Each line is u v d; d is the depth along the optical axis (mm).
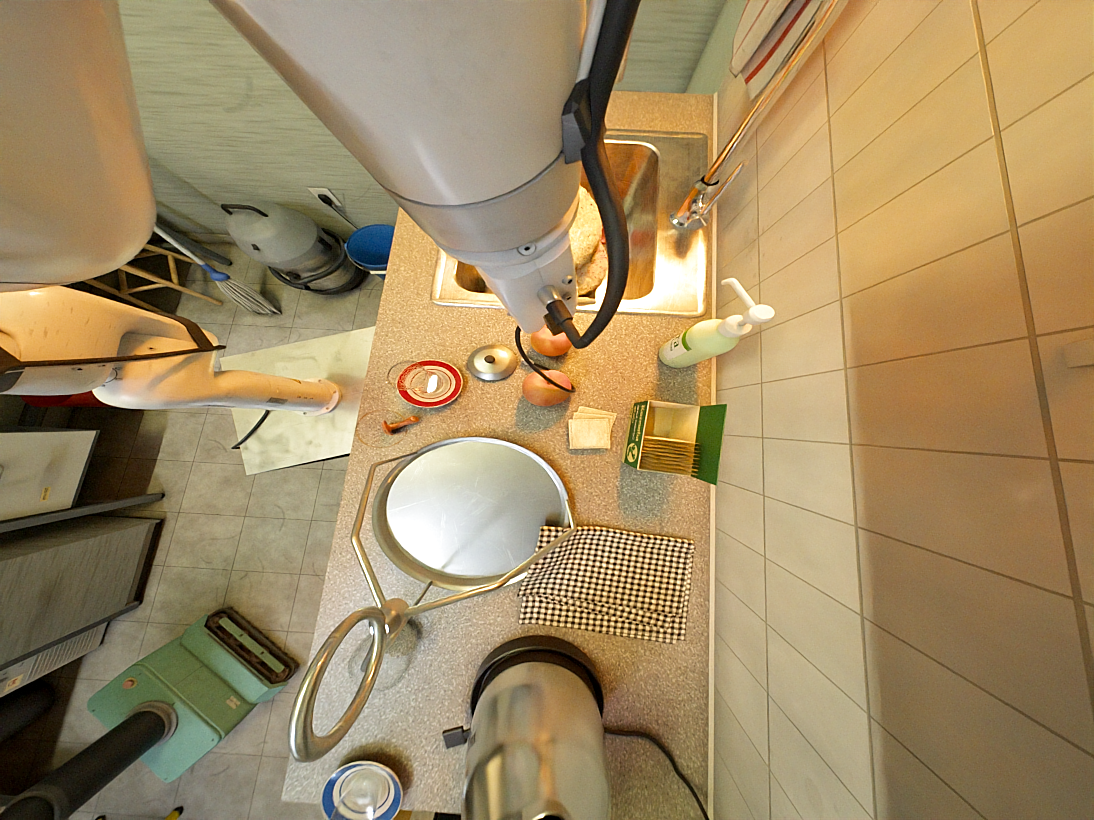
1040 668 149
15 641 930
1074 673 140
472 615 411
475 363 454
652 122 541
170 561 1267
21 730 1168
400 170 72
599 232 481
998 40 187
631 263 617
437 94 53
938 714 183
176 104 822
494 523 426
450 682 398
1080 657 139
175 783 1139
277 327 1435
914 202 223
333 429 632
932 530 195
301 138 905
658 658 402
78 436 1061
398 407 458
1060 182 158
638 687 396
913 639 199
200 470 1327
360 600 414
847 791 228
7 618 911
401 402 459
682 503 434
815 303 298
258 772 1144
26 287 55
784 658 293
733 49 355
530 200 88
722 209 487
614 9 55
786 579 299
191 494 1311
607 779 283
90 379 290
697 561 421
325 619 411
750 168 424
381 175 78
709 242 502
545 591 411
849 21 291
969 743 170
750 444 369
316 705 394
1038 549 153
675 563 417
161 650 1057
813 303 300
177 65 726
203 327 1436
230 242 1495
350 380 649
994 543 168
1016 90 177
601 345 473
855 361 254
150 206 52
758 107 321
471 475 437
